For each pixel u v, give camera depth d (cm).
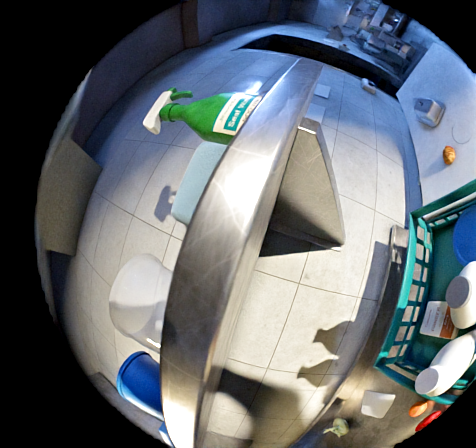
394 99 82.8
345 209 53.2
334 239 46.1
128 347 31.2
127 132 50.0
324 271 48.1
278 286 45.6
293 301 45.2
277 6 92.3
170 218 45.5
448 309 20.1
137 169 47.1
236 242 7.6
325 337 43.5
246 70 67.3
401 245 49.7
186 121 17.5
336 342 43.4
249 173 8.4
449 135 28.8
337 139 59.9
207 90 59.9
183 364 5.7
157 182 47.2
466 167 23.1
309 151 17.3
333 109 64.8
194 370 5.7
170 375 5.2
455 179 28.4
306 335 43.2
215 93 59.6
